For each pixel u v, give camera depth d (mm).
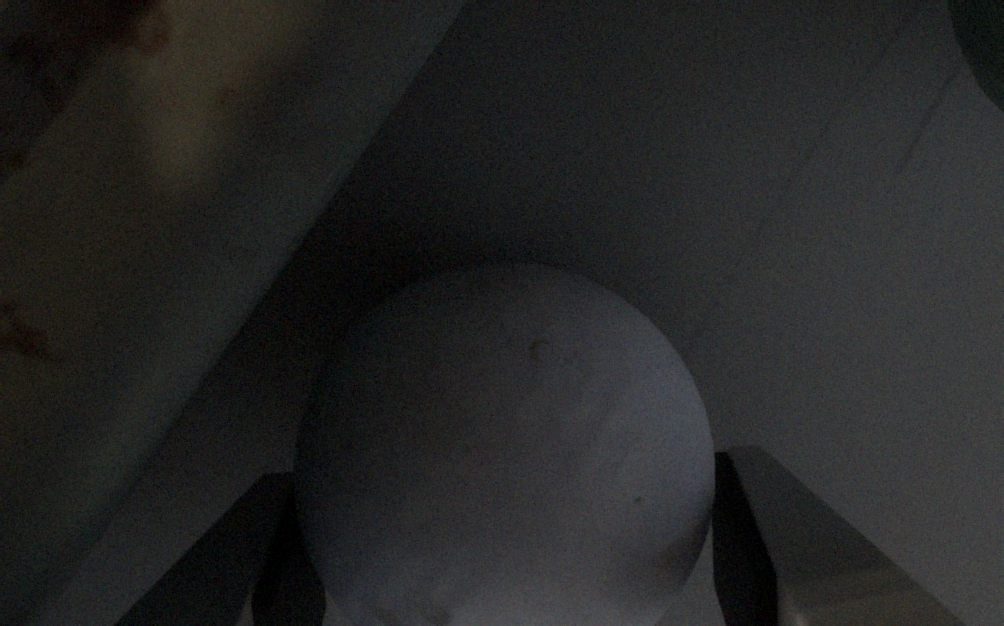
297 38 96
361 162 177
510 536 140
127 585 192
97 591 192
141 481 188
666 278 178
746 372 180
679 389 151
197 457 187
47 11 94
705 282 178
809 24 170
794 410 181
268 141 98
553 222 177
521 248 178
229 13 95
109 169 98
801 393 180
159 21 95
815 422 181
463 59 173
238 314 119
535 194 176
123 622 136
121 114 97
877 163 173
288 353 183
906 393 180
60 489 106
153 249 100
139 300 101
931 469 182
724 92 172
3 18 93
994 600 185
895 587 134
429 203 177
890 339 178
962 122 171
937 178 173
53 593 138
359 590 148
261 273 108
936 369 179
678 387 151
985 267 175
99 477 108
